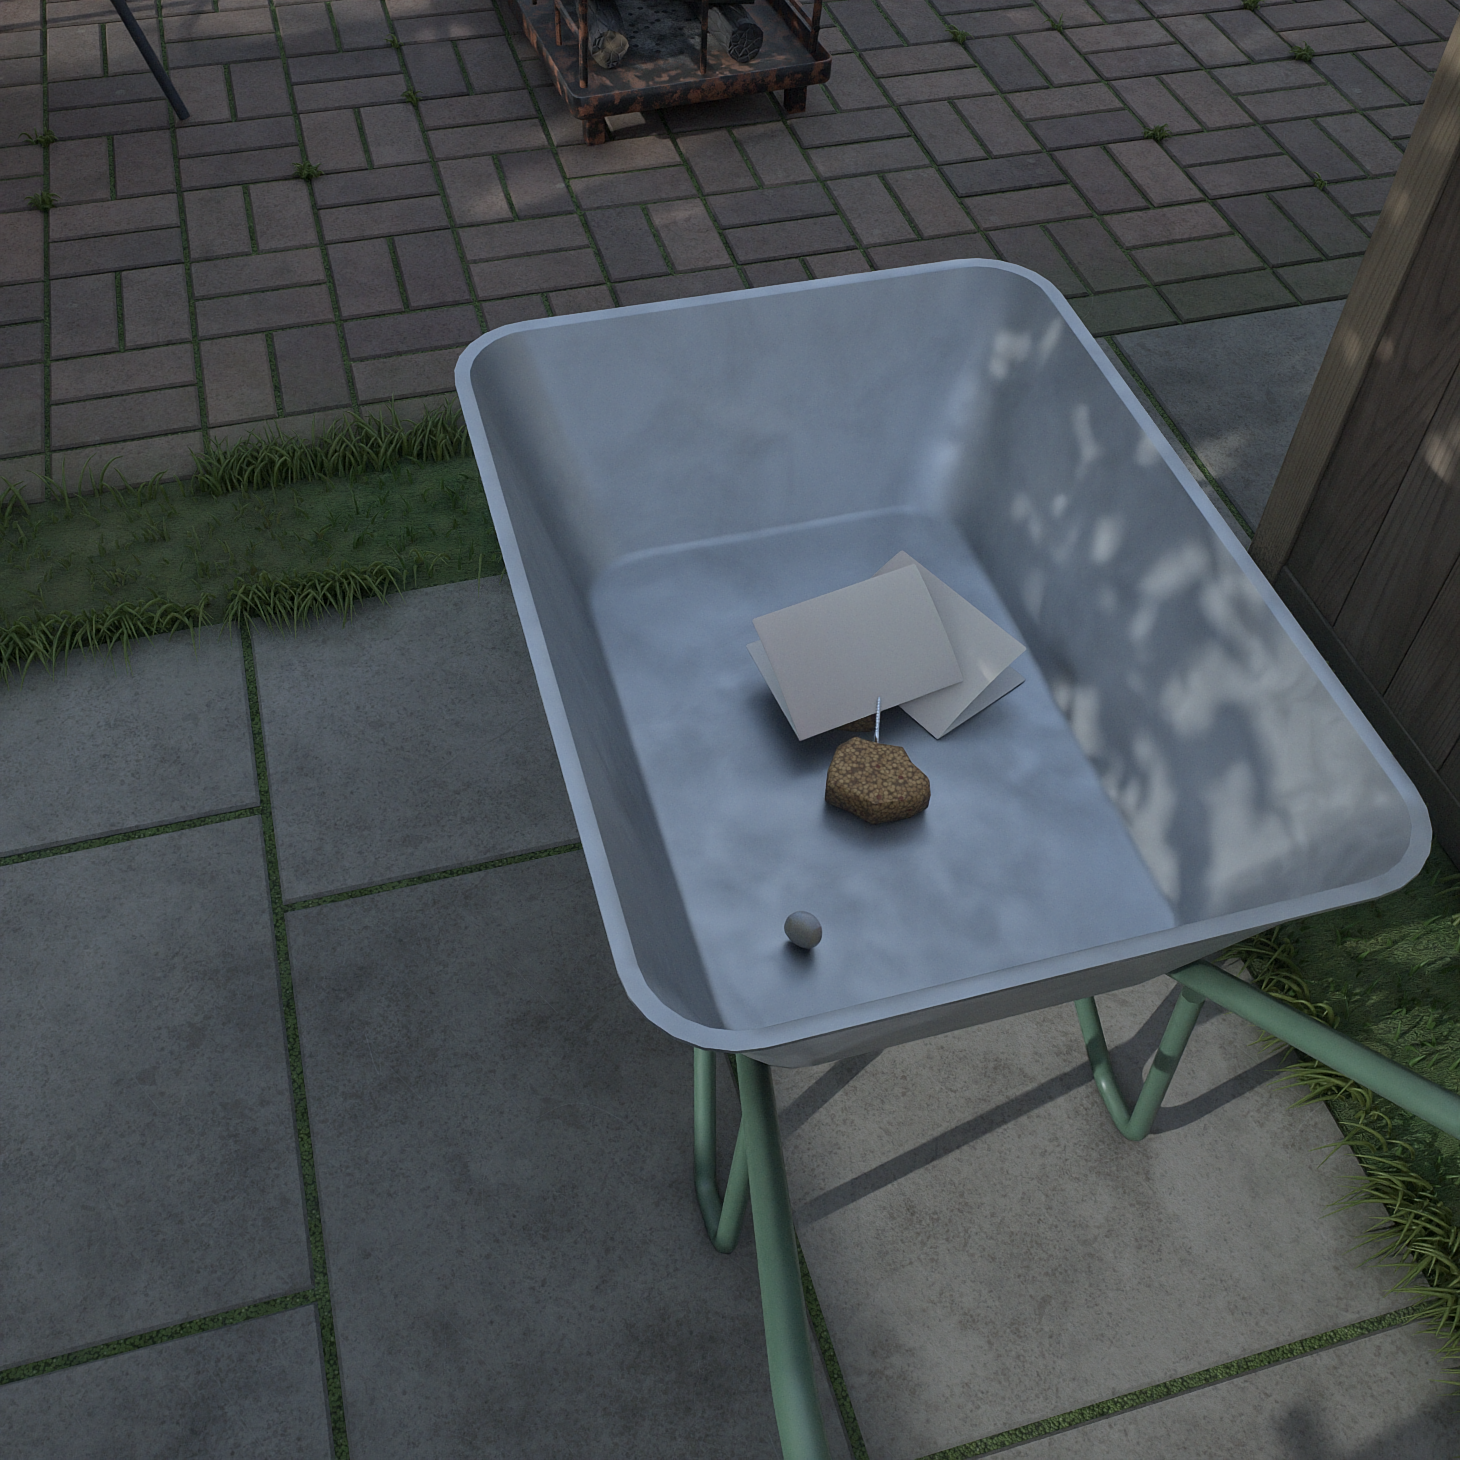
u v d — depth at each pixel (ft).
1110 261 8.683
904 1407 4.660
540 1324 4.780
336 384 7.759
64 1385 4.628
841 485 5.544
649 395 5.176
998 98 9.838
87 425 7.485
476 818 6.033
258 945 5.636
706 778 4.821
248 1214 4.985
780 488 5.483
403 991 5.522
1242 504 7.369
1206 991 4.296
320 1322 4.782
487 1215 4.999
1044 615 5.139
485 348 4.890
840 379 5.338
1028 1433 4.634
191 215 8.697
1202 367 8.060
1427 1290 4.840
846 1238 4.993
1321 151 9.531
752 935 4.454
